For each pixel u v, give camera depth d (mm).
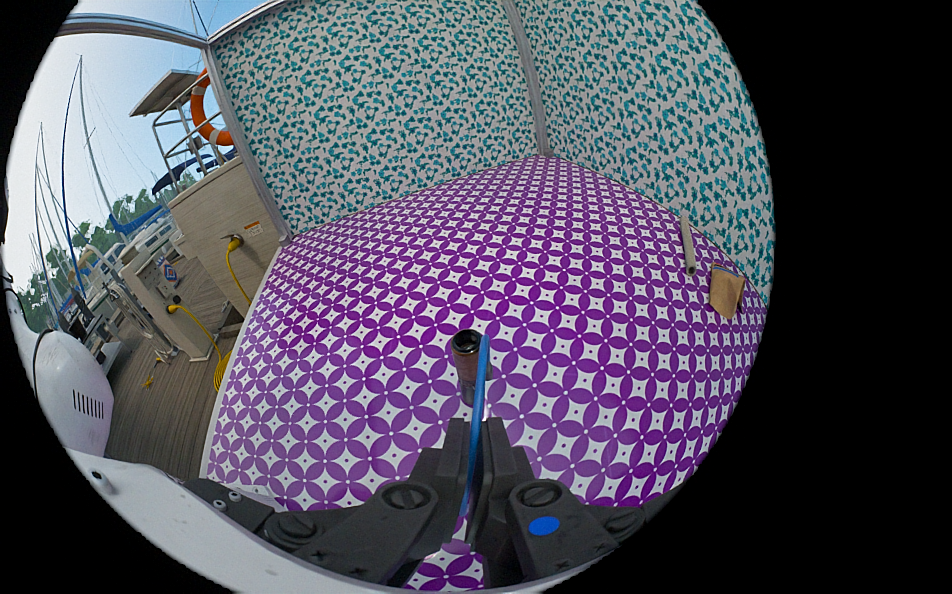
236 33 604
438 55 761
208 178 1166
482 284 483
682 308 189
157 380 1291
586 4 310
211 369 1361
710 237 201
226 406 365
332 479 224
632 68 311
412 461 234
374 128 881
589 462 127
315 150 893
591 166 697
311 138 869
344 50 722
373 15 661
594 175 673
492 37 723
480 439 52
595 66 453
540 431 206
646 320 234
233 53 646
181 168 6212
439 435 259
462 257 578
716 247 176
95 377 62
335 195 990
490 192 815
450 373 342
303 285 694
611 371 216
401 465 231
